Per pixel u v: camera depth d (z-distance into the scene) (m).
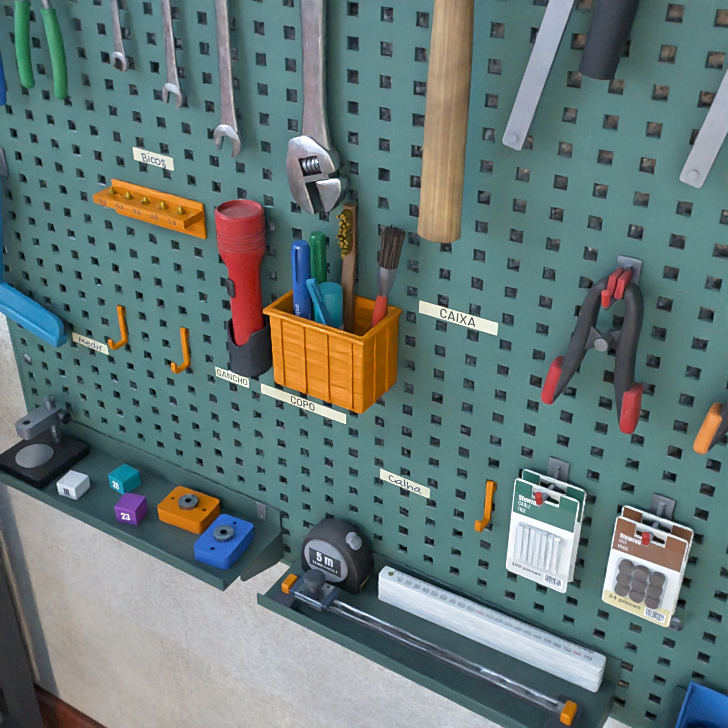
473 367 0.821
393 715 1.164
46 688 1.691
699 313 0.689
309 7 0.727
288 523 1.063
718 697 0.828
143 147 0.915
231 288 0.875
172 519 1.078
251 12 0.774
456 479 0.893
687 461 0.751
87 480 1.130
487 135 0.737
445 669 0.915
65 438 1.196
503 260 0.755
